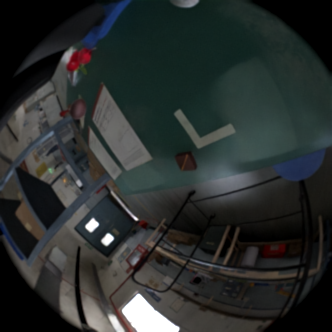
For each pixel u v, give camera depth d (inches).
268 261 39.79
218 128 5.25
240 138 4.90
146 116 7.15
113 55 4.85
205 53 3.18
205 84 4.22
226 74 3.44
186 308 38.61
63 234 101.40
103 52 4.83
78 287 32.48
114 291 67.56
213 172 7.03
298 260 22.24
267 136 4.02
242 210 47.85
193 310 35.19
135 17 2.21
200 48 3.09
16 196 42.65
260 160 4.85
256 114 3.80
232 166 6.03
